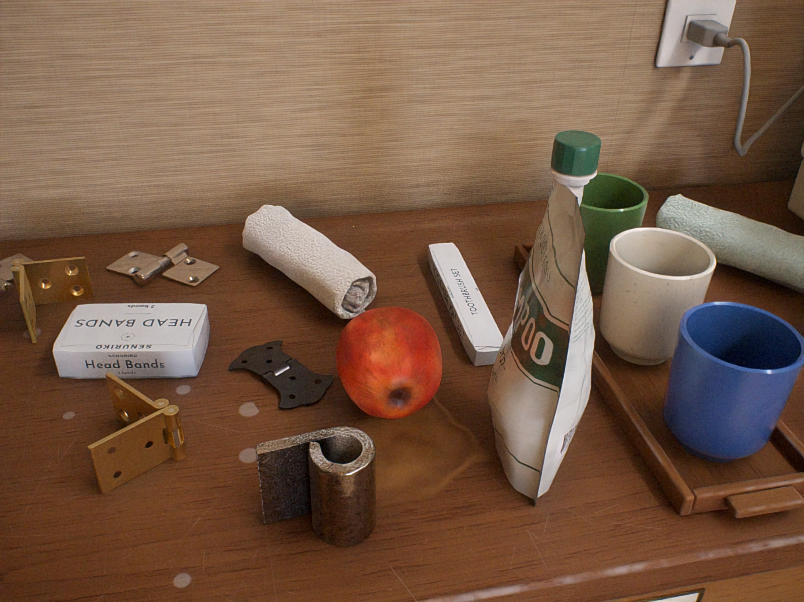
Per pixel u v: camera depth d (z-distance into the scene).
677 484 0.450
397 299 0.635
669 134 0.800
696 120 0.797
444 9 0.682
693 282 0.507
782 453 0.487
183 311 0.570
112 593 0.400
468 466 0.480
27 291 0.584
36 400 0.522
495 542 0.432
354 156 0.741
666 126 0.794
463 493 0.461
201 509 0.447
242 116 0.697
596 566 0.420
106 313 0.566
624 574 0.420
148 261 0.669
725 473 0.471
